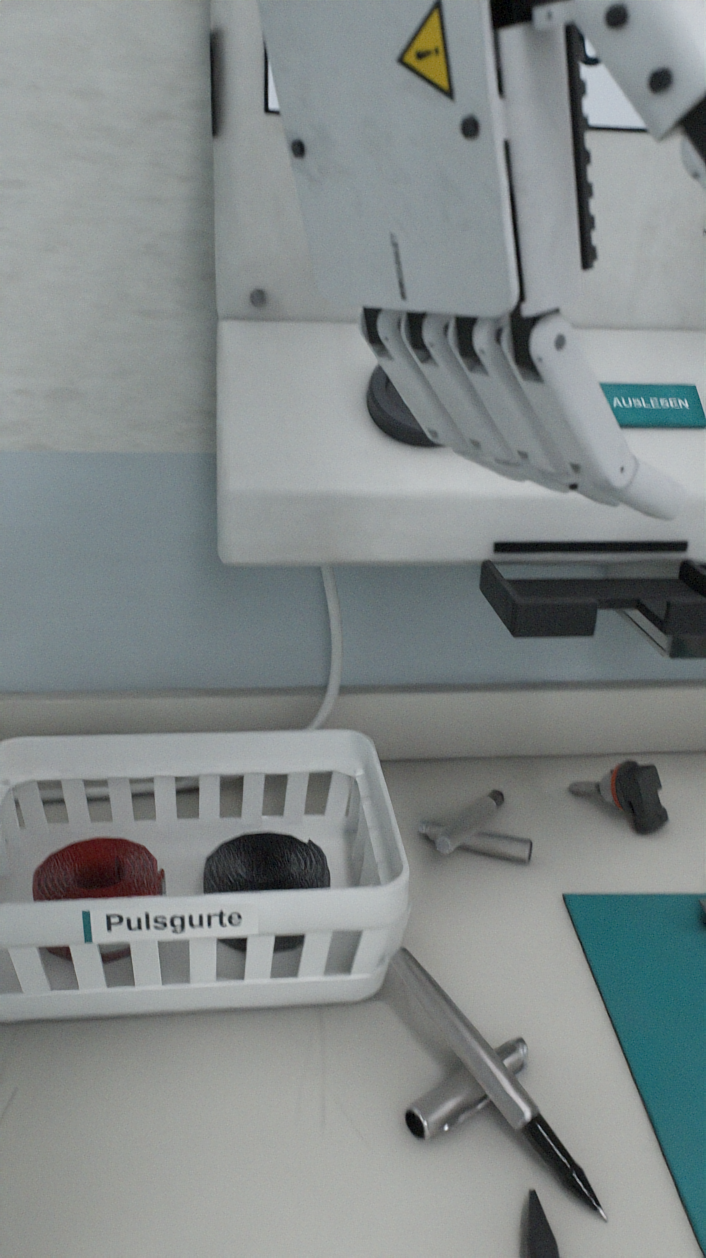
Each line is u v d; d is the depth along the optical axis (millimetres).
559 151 206
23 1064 391
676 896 502
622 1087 390
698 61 169
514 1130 369
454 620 614
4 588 573
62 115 483
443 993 392
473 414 275
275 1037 408
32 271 508
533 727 630
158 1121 368
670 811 583
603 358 470
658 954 460
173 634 596
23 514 557
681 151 182
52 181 493
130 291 517
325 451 425
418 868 522
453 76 198
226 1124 368
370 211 238
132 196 500
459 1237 329
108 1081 384
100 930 384
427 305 237
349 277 257
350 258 253
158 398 540
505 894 503
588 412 242
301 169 253
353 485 418
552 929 479
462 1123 371
